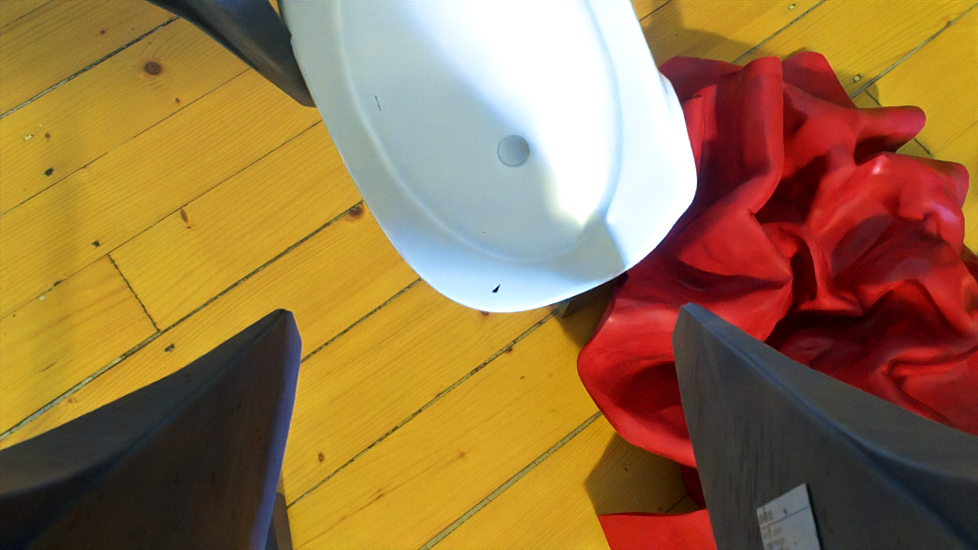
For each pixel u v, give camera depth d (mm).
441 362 415
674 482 400
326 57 148
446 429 405
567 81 151
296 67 152
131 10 476
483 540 389
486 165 156
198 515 105
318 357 414
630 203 158
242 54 164
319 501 392
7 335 413
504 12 147
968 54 484
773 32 484
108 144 448
